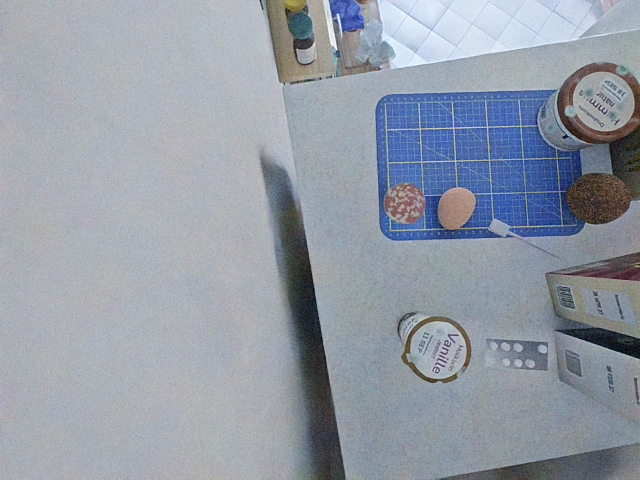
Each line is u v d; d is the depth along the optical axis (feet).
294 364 1.074
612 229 1.041
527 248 1.036
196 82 0.566
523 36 7.283
